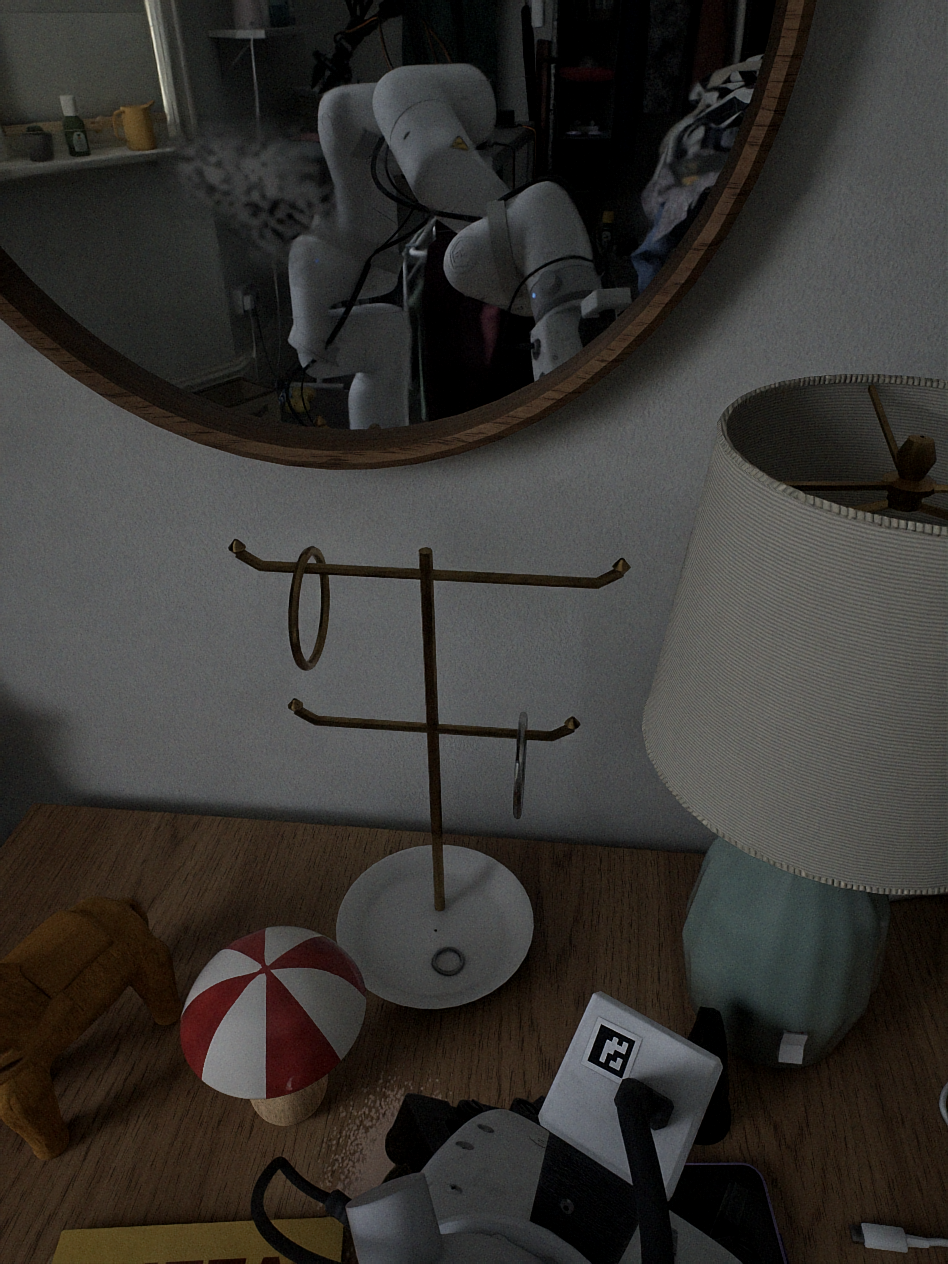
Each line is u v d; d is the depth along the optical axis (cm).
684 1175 50.9
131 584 65.8
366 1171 51.8
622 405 54.6
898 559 33.2
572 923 65.6
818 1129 53.7
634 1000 60.6
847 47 43.8
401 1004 58.2
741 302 50.6
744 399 42.8
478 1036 58.5
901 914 66.2
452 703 68.8
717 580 39.5
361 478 59.1
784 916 49.9
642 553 60.0
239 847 71.7
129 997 61.0
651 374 53.4
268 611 65.8
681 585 43.7
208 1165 52.2
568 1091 23.8
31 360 57.1
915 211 47.3
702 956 54.8
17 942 64.6
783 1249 48.2
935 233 47.8
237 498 60.9
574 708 67.8
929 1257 48.4
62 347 53.3
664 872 69.4
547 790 72.7
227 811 78.0
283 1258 47.8
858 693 36.0
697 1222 48.9
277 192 48.8
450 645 65.8
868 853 39.2
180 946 64.2
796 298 50.2
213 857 70.8
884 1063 57.0
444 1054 57.5
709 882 54.0
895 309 50.0
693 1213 49.2
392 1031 58.8
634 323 48.9
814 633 36.0
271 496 60.6
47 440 60.1
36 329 52.7
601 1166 23.1
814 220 48.0
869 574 33.9
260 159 48.0
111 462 60.4
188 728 73.1
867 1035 58.6
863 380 45.3
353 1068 56.8
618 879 68.9
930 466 38.7
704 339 51.9
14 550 65.2
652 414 54.7
